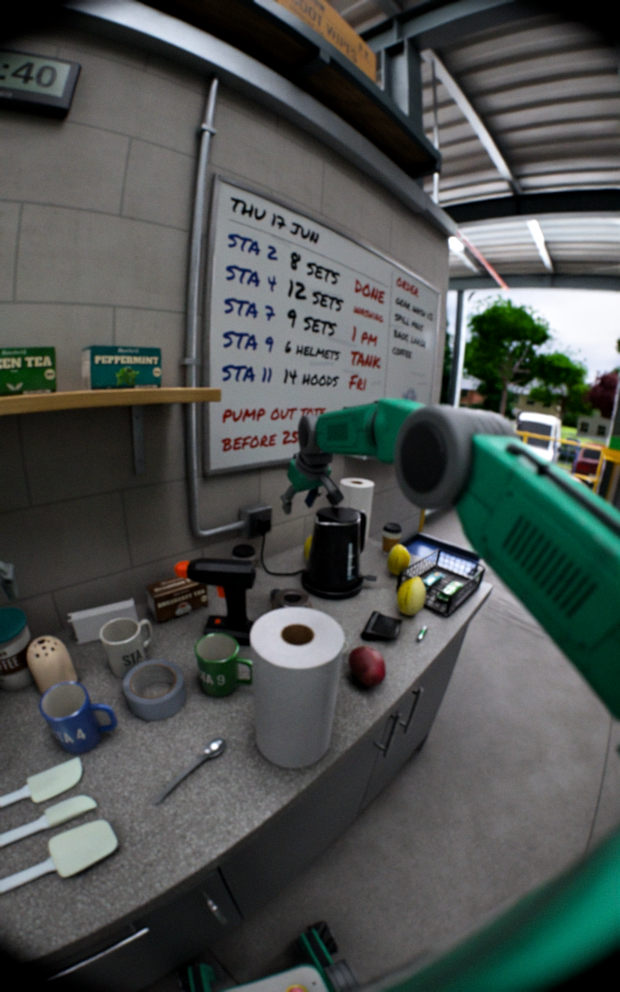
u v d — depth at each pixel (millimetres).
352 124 881
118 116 451
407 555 1013
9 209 402
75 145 427
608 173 1828
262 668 403
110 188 514
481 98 1505
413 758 1260
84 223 510
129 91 436
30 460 578
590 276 3769
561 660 1780
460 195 2988
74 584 697
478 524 267
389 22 921
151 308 672
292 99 646
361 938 593
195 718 526
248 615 828
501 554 244
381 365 1303
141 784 392
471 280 5079
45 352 453
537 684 1618
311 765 458
